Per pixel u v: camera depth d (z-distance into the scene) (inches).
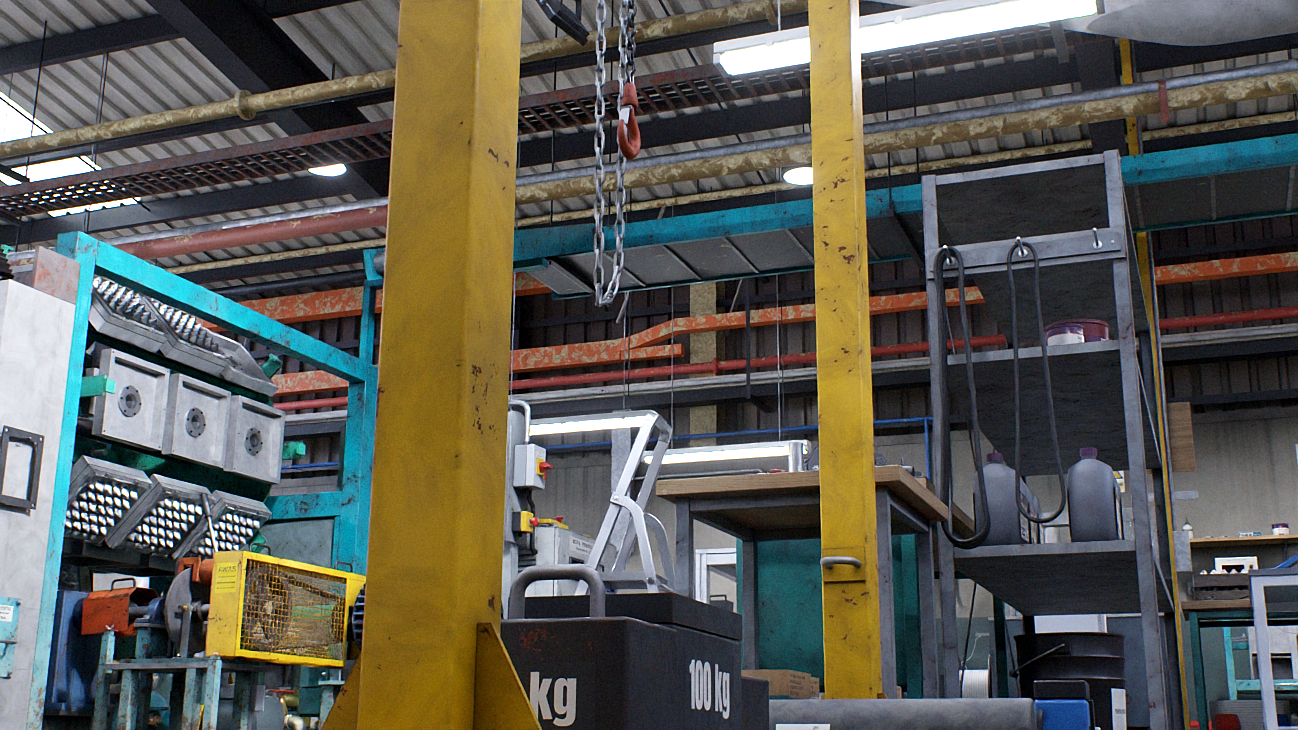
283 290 513.97
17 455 188.00
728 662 74.13
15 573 185.93
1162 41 206.70
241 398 247.68
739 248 298.40
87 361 260.66
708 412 439.41
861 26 176.81
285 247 484.94
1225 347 382.13
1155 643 142.11
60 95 407.81
